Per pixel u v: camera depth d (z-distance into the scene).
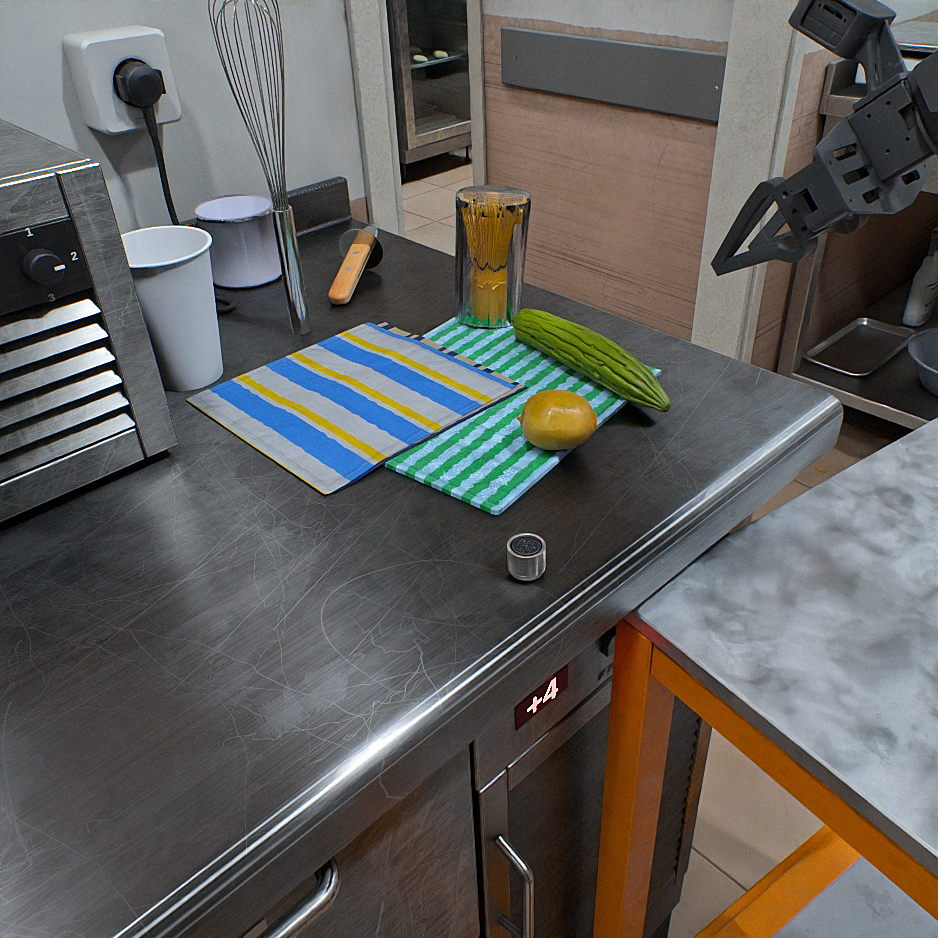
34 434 0.599
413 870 0.631
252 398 0.751
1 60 0.813
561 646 0.540
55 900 0.397
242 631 0.527
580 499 0.620
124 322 0.608
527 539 0.555
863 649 0.578
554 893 0.854
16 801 0.439
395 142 1.148
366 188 1.144
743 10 1.725
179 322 0.728
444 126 4.229
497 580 0.555
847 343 2.319
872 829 0.498
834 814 0.520
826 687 0.553
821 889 1.110
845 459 2.235
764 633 0.592
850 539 0.668
